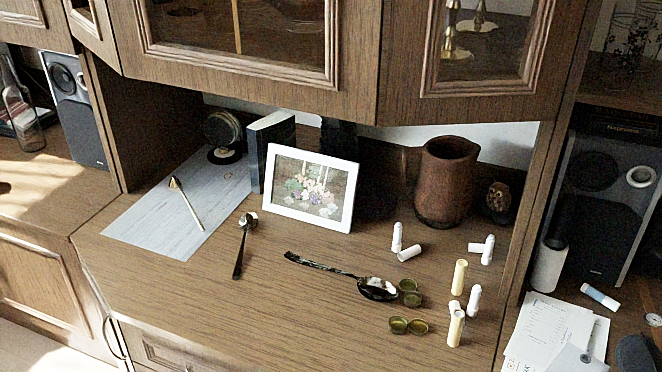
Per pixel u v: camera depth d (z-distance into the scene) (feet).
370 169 4.461
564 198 3.007
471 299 3.120
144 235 3.784
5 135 4.902
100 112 3.804
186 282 3.419
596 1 2.203
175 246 3.690
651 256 3.392
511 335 3.075
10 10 3.516
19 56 5.511
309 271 3.500
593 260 3.289
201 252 3.648
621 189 3.017
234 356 2.961
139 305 3.261
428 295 3.328
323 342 3.038
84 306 4.297
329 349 2.999
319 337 3.067
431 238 3.764
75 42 3.469
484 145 3.979
